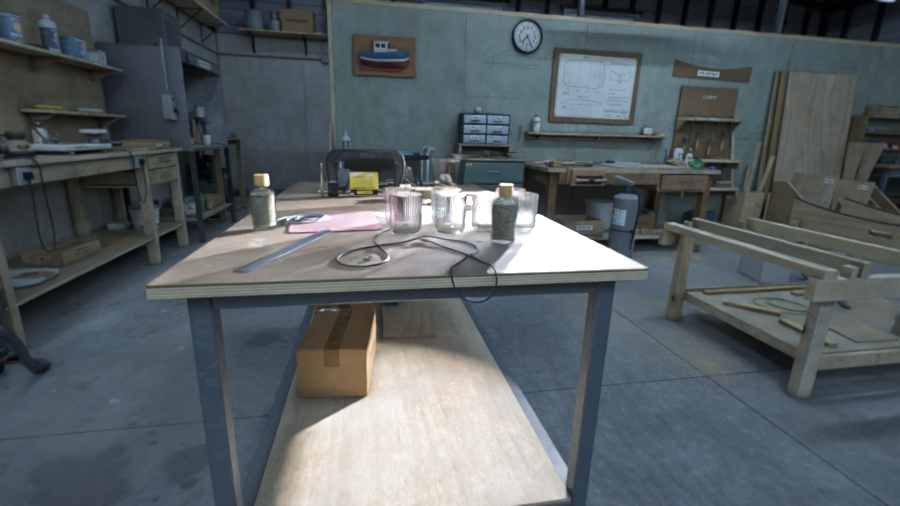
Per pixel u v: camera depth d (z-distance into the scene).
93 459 1.335
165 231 3.380
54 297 2.582
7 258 2.531
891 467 1.391
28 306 2.445
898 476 1.354
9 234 2.548
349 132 3.918
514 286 0.822
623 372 1.917
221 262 0.785
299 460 1.079
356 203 1.484
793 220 2.544
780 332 1.960
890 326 2.058
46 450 1.367
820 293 1.583
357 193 1.645
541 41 3.990
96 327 2.212
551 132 4.269
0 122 2.477
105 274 3.007
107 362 1.887
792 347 1.834
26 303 2.485
